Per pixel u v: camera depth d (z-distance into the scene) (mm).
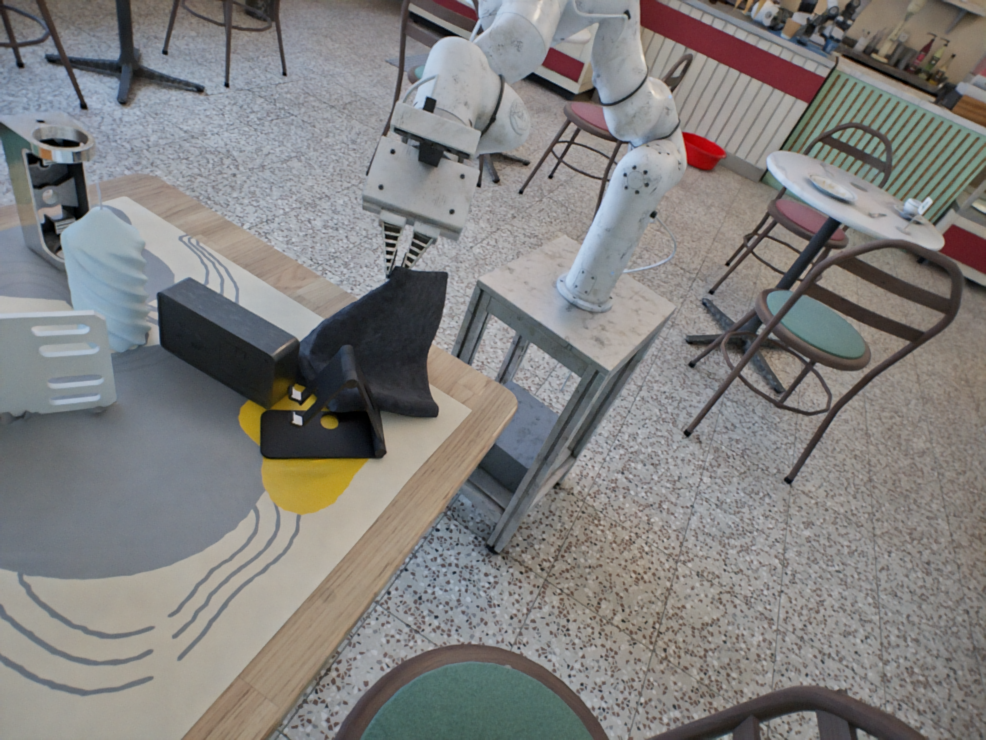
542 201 3134
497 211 2882
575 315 1158
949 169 4165
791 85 4245
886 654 1643
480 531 1520
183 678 445
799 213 2760
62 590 463
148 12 3317
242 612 491
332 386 580
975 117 3980
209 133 2558
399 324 691
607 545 1614
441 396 749
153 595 480
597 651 1381
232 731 432
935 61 5546
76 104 2393
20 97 2304
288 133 2789
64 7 3019
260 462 599
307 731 1090
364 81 3595
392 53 4163
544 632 1374
